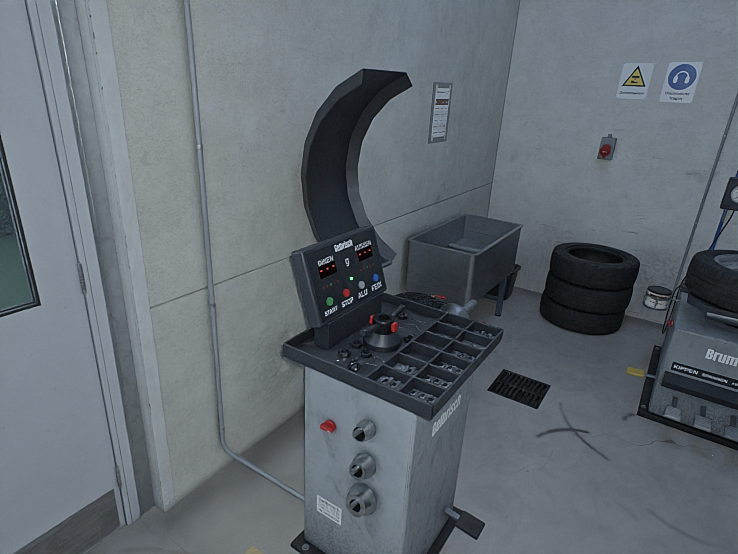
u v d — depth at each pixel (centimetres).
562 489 222.0
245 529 194.2
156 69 150.2
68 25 133.4
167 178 162.4
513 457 239.3
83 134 143.1
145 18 143.8
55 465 162.5
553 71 378.5
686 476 234.2
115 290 163.6
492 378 303.1
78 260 151.1
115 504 186.5
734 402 245.2
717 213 347.8
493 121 394.7
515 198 423.2
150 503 200.5
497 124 403.9
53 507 165.9
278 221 212.4
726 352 244.7
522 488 221.2
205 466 213.3
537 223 419.0
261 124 190.5
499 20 354.0
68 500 169.8
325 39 208.6
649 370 316.1
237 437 226.4
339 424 157.6
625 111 360.1
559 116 385.3
